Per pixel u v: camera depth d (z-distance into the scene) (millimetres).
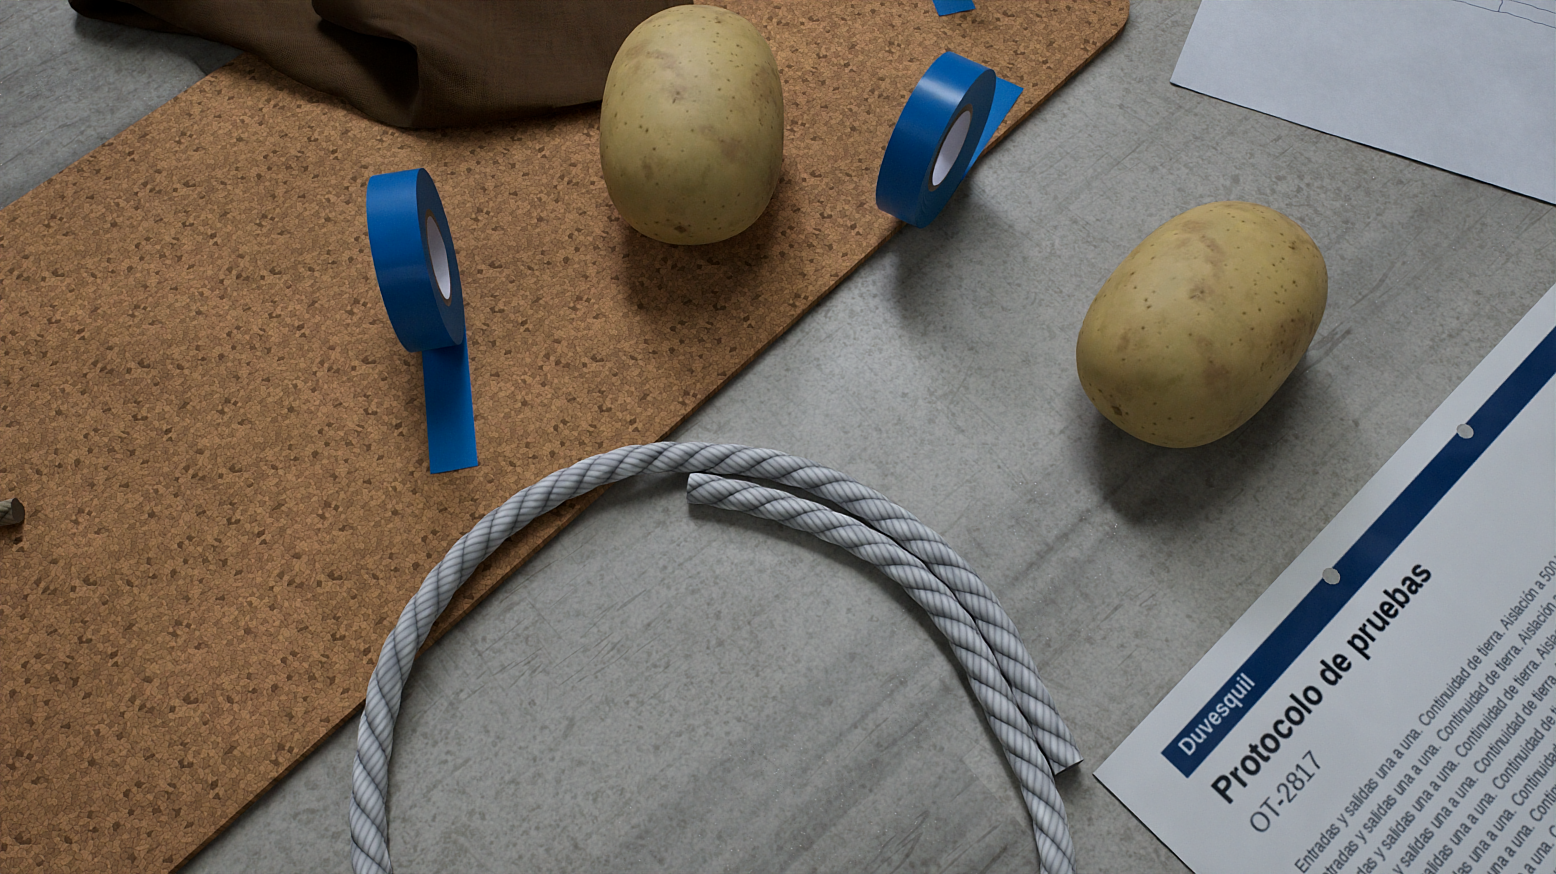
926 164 424
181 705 391
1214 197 486
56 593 408
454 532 417
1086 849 375
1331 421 441
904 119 424
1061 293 466
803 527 415
